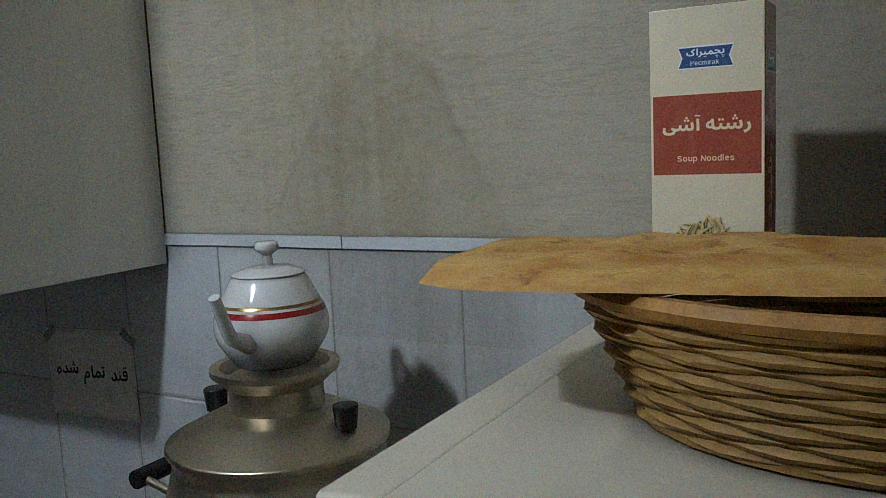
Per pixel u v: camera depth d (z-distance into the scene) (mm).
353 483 444
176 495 853
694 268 464
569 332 1003
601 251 529
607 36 935
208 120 1224
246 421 866
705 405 439
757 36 656
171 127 1260
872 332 362
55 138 1125
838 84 833
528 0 972
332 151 1129
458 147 1040
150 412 1366
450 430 518
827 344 379
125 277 1351
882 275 417
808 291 415
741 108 669
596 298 473
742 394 420
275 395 862
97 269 1187
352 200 1124
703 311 409
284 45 1143
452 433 513
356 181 1117
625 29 924
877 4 808
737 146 675
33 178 1098
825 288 414
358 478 450
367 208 1115
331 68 1112
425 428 524
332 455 830
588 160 964
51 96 1118
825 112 842
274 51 1152
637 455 464
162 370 1339
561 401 565
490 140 1018
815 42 838
